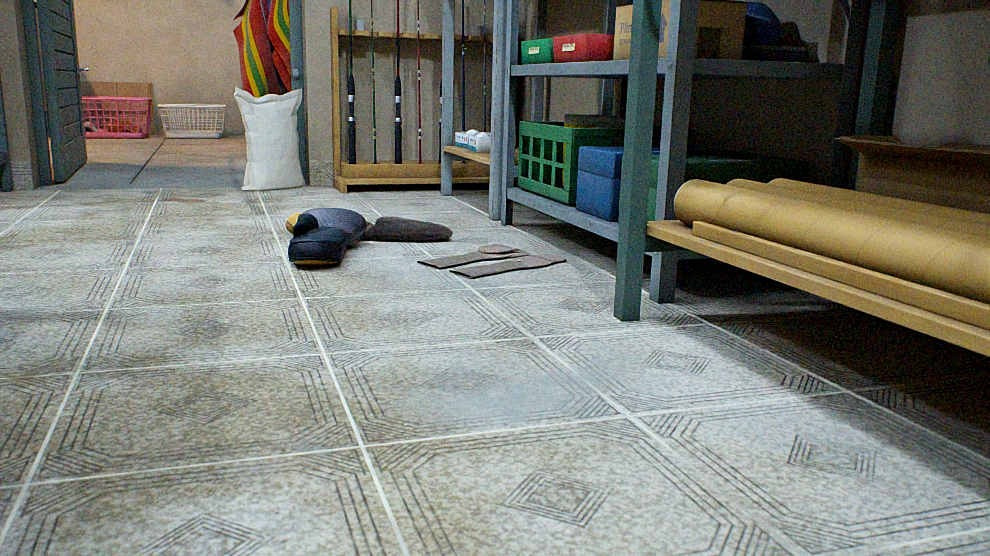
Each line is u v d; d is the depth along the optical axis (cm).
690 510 78.5
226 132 597.2
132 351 119.9
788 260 107.9
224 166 378.7
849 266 98.0
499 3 230.6
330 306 146.7
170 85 578.3
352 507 77.4
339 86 310.5
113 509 76.0
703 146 209.4
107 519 74.2
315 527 73.8
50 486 79.9
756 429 97.8
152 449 88.4
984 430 99.2
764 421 100.2
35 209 244.2
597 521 76.0
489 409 101.8
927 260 89.0
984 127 132.8
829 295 97.9
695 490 82.4
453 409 101.5
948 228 97.9
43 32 289.9
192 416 97.3
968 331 80.0
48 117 296.5
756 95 188.0
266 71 580.1
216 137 552.8
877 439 95.8
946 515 78.8
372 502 78.4
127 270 170.1
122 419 96.0
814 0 168.4
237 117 597.3
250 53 575.2
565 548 71.4
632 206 137.1
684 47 143.8
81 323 132.8
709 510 78.5
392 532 73.3
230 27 581.9
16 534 71.4
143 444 89.6
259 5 570.4
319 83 307.9
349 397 104.5
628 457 89.4
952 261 86.2
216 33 579.9
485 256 188.8
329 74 308.3
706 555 70.9
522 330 135.5
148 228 218.1
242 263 179.6
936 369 121.0
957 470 88.3
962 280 84.8
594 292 161.7
